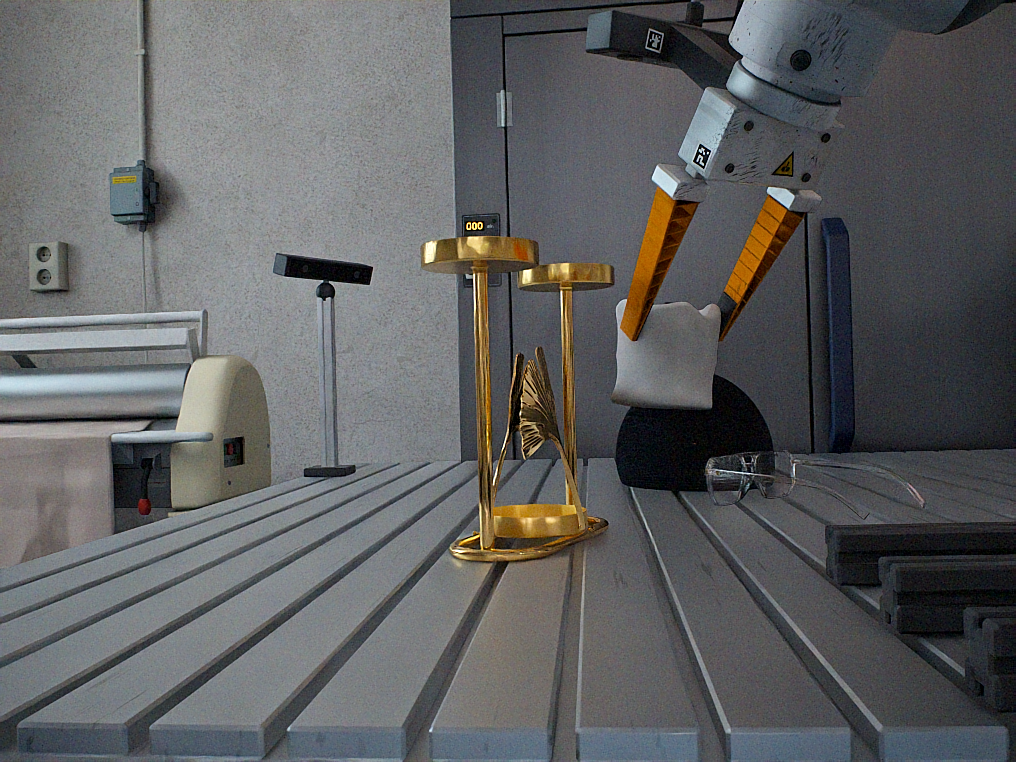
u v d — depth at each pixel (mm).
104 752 346
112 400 1984
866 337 1646
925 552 547
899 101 1641
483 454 665
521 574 611
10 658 445
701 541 720
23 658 437
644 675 390
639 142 1699
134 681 398
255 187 2398
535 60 1725
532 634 460
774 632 451
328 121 2374
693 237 1686
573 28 1719
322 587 602
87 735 346
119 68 2448
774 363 1666
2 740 355
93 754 347
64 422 2033
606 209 1706
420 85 2344
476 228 1732
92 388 1987
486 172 1734
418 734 364
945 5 449
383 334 2352
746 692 364
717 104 583
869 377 1645
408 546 734
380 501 1043
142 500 1837
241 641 464
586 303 1710
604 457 1704
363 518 929
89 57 2459
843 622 465
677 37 662
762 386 1668
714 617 484
